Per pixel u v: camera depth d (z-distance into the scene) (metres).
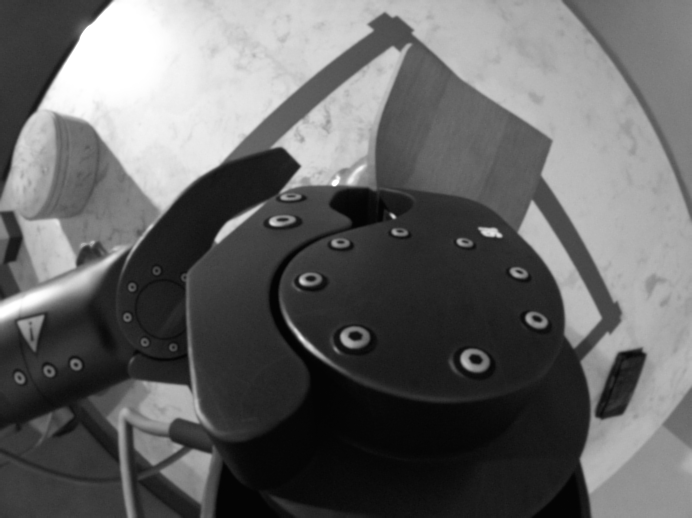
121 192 0.289
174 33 0.258
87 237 0.299
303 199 0.075
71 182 0.247
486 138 0.154
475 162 0.158
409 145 0.143
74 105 0.273
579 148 0.262
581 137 0.260
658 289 0.280
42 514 0.648
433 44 0.255
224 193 0.122
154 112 0.274
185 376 0.109
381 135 0.132
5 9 0.433
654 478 0.708
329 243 0.051
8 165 1.156
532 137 0.155
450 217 0.067
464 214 0.070
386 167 0.143
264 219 0.062
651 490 0.672
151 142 0.279
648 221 0.268
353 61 0.261
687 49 0.173
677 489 0.540
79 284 0.096
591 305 0.287
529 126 0.152
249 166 0.132
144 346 0.099
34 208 0.222
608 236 0.275
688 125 0.259
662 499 0.576
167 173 0.284
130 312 0.097
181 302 0.110
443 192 0.161
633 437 0.319
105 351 0.096
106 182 0.288
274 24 0.256
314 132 0.274
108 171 0.285
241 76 0.267
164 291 0.106
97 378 0.096
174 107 0.273
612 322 0.289
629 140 0.255
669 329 0.287
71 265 0.306
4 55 0.630
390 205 0.104
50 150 0.211
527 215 0.277
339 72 0.263
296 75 0.265
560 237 0.278
